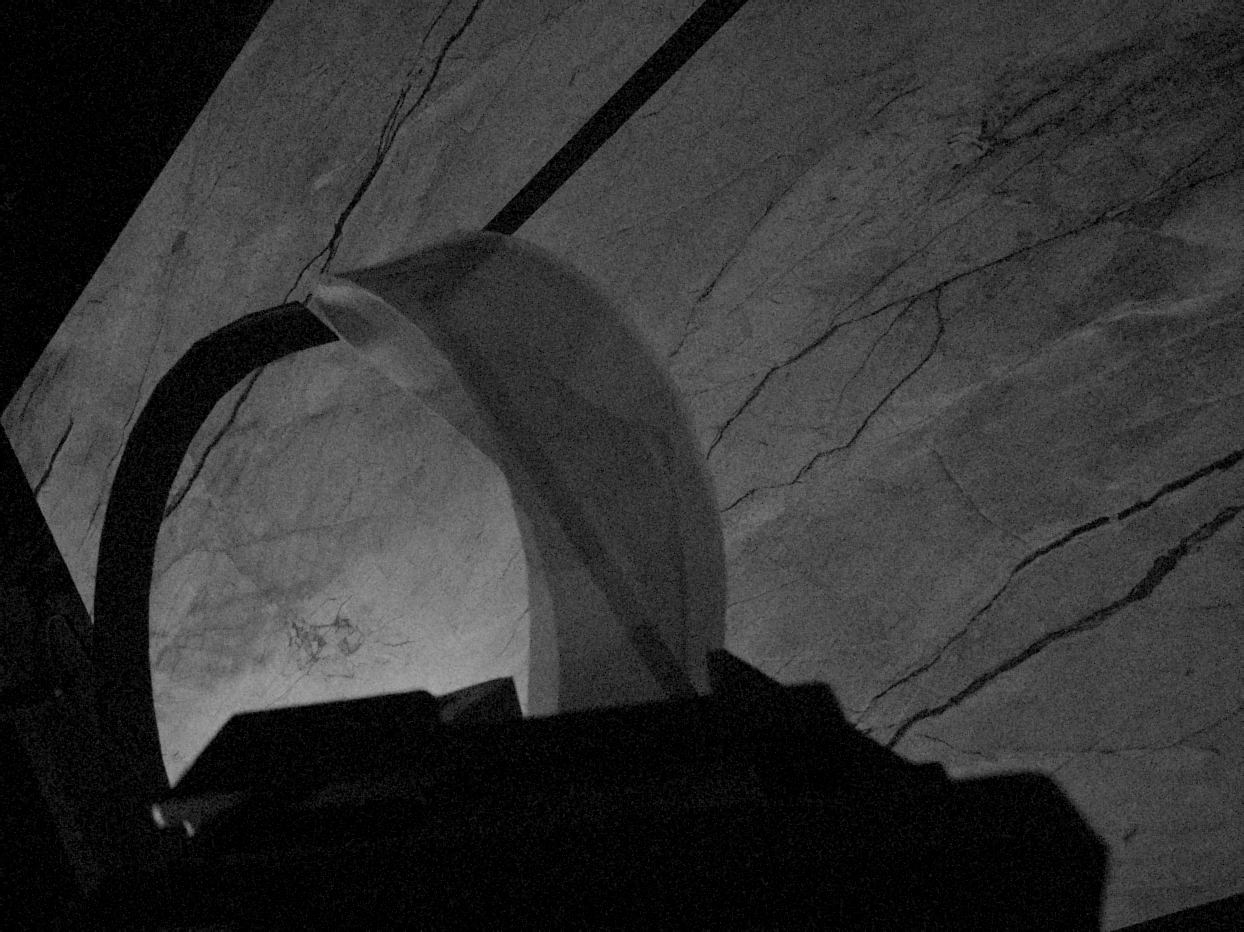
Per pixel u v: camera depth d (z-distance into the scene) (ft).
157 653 1.953
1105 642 0.988
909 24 1.036
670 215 1.217
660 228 1.227
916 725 1.105
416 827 0.238
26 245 6.428
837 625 1.146
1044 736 1.030
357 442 1.571
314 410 1.622
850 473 1.120
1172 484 0.942
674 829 0.211
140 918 0.211
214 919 0.206
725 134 1.165
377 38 1.463
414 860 0.216
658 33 1.202
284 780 0.261
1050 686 1.022
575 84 1.276
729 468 1.205
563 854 0.209
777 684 0.394
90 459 2.023
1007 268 1.006
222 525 1.793
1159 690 0.965
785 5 1.110
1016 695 1.042
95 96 6.694
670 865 0.199
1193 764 0.955
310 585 1.670
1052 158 0.973
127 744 0.535
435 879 0.208
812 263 1.121
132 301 1.884
